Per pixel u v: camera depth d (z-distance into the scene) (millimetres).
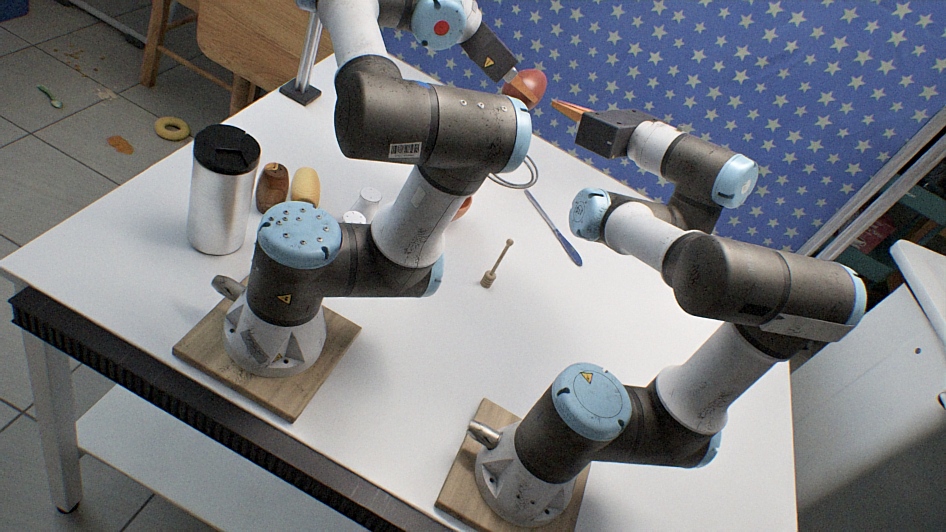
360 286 745
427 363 924
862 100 1211
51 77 2093
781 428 1105
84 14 2381
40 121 1948
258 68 1718
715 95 1298
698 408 693
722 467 993
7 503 1251
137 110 2134
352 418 820
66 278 808
